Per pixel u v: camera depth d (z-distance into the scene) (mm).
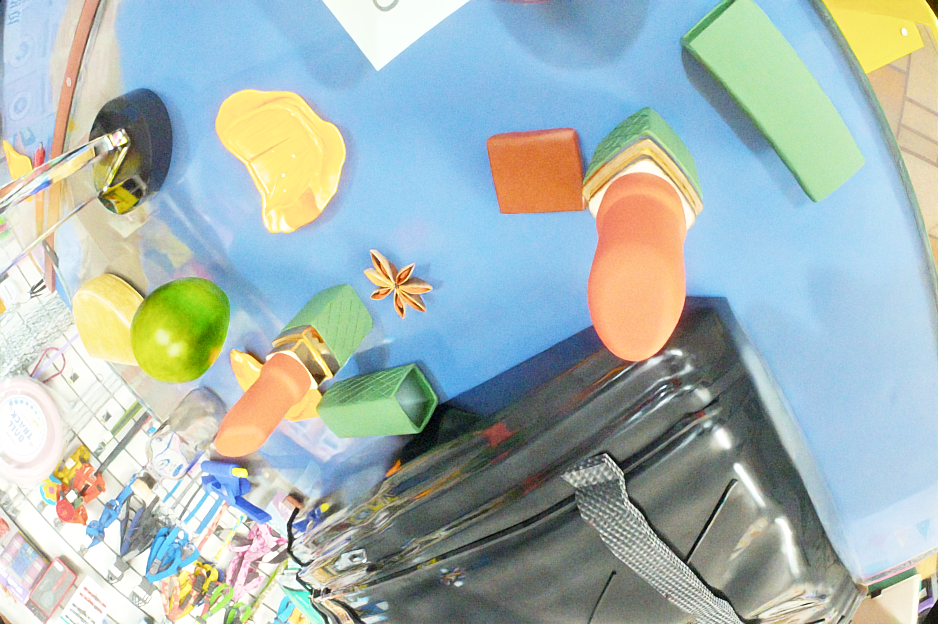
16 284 1153
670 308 80
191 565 1207
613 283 85
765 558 180
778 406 172
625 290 84
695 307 170
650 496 176
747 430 165
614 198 106
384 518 238
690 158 137
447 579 223
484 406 219
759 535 178
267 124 193
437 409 255
